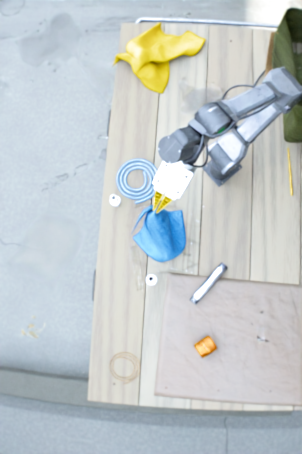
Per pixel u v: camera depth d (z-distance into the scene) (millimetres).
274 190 1477
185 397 1328
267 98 1092
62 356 2123
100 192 2314
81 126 2401
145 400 1328
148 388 1337
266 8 2557
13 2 2609
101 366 1355
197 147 1049
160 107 1552
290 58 1432
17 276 2219
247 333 1371
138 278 1419
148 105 1555
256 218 1457
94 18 2560
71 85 2459
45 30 2550
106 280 1419
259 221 1454
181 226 1441
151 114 1547
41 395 1974
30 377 1995
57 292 2199
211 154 1365
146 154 1514
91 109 2423
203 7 2563
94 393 1335
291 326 1373
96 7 2579
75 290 2200
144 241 1436
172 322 1384
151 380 1343
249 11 2553
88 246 2251
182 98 1559
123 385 1340
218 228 1452
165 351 1363
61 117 2416
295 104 1209
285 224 1450
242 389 1330
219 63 1589
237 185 1484
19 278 2217
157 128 1535
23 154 2371
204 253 1434
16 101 2445
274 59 1391
